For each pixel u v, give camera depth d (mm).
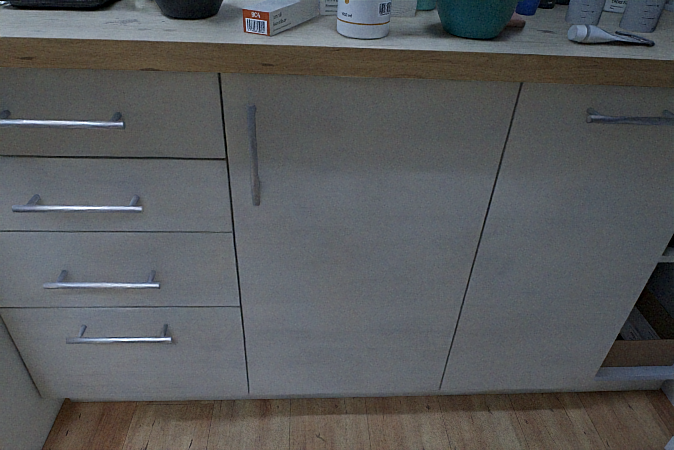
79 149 749
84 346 1001
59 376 1051
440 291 970
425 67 682
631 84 715
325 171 797
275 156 776
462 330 1041
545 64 690
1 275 882
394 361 1088
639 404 1280
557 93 742
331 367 1087
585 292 997
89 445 1113
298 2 733
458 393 1271
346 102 731
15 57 641
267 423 1183
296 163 786
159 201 811
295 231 864
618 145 801
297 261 904
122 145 749
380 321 1010
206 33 684
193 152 763
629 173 835
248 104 683
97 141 743
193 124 737
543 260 939
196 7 732
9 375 976
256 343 1026
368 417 1211
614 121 727
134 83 695
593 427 1217
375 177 809
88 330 975
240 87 708
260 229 857
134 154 759
